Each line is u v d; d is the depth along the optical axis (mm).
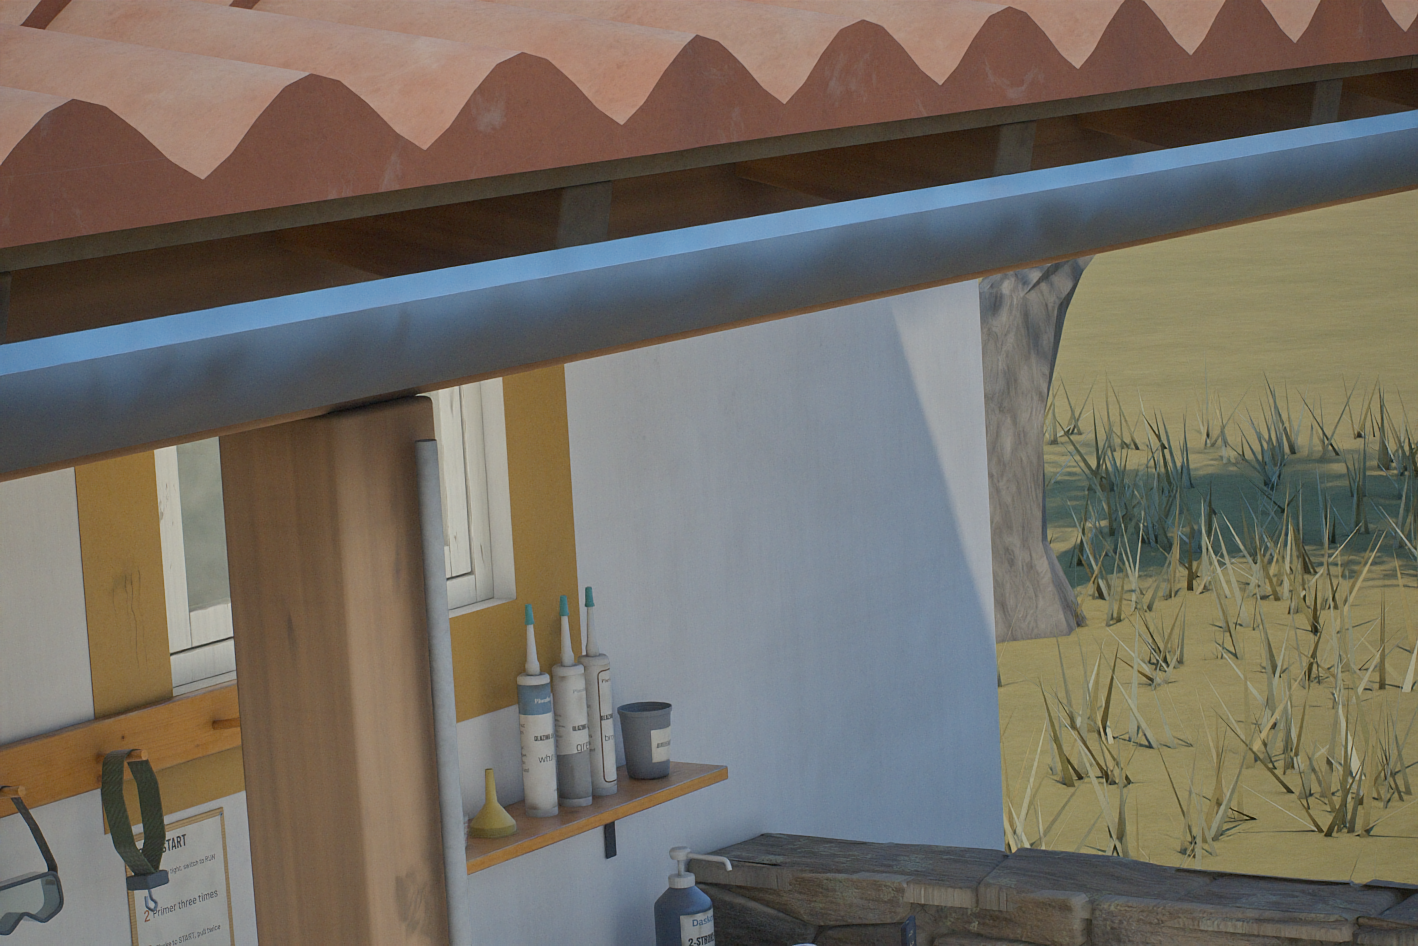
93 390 2106
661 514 6471
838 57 2898
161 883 5317
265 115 2360
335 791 3004
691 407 6534
